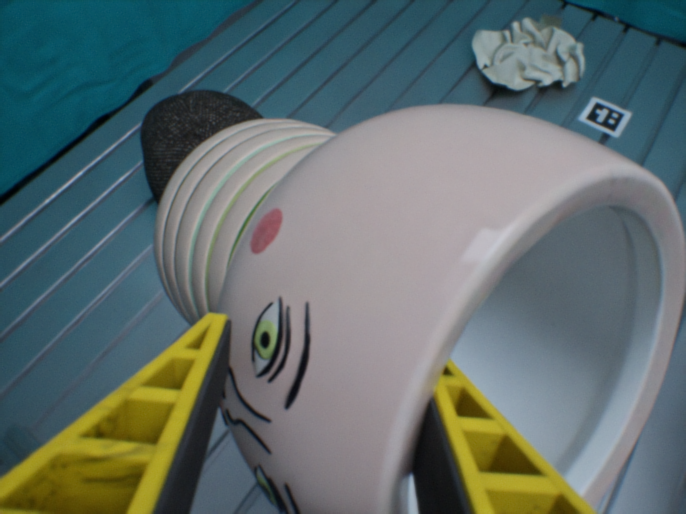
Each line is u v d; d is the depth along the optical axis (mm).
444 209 89
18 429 461
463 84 738
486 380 197
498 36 773
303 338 93
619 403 150
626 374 150
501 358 197
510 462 78
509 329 197
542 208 86
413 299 83
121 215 623
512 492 67
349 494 87
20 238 607
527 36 744
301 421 92
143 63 732
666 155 664
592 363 168
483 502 64
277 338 96
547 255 181
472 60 766
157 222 206
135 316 552
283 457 98
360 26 813
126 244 601
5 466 471
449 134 104
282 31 808
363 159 106
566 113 705
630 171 101
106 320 550
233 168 183
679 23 772
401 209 92
